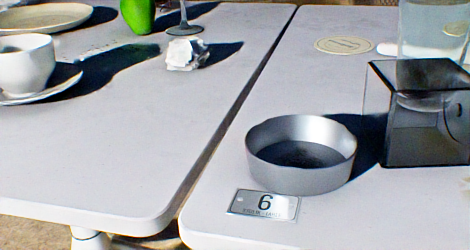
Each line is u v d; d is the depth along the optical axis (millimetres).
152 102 558
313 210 362
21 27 883
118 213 368
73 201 384
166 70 656
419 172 403
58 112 543
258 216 356
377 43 728
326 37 760
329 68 638
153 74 644
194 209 369
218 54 710
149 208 372
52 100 576
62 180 413
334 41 740
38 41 606
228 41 768
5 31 809
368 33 778
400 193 377
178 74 640
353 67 638
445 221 344
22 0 1023
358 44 721
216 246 344
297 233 339
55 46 781
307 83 593
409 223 344
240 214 359
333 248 323
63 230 1484
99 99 573
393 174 402
